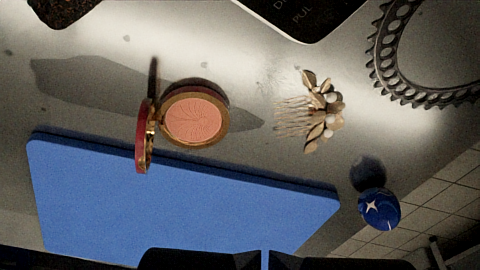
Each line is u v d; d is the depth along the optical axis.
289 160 0.421
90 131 0.407
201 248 0.573
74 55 0.332
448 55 0.306
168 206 0.488
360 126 0.373
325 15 0.266
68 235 0.572
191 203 0.478
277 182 0.446
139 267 0.079
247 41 0.309
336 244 0.561
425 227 2.008
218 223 0.512
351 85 0.335
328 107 0.352
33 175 0.455
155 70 0.338
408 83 0.326
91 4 0.272
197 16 0.295
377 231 2.074
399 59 0.312
